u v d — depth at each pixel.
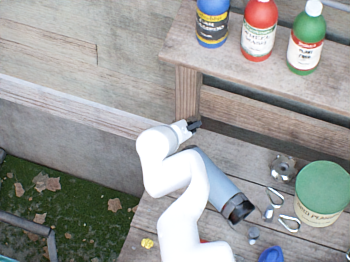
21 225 2.150
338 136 2.216
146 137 1.836
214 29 1.845
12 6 2.379
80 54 2.470
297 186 2.140
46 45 2.494
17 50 2.589
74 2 2.250
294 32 1.767
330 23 1.940
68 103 2.725
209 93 2.266
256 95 2.330
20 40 2.521
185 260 1.643
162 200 2.258
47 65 2.596
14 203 3.181
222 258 1.645
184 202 1.747
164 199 2.260
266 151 2.328
